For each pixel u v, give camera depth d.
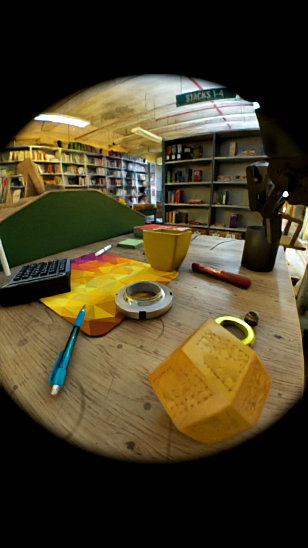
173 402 0.102
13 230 0.418
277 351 0.182
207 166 2.840
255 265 0.387
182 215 3.418
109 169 5.842
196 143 2.792
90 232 0.634
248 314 0.227
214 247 0.578
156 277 0.363
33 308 0.266
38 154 3.664
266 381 0.109
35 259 0.486
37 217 0.465
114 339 0.209
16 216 0.416
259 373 0.104
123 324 0.235
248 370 0.095
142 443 0.109
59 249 0.545
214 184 2.705
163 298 0.266
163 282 0.341
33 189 0.658
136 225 0.848
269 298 0.285
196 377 0.096
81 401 0.138
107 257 0.488
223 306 0.269
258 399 0.096
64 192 0.516
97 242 0.666
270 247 0.360
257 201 0.205
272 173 0.163
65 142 4.744
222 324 0.229
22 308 0.265
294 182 0.146
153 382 0.120
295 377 0.148
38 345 0.196
